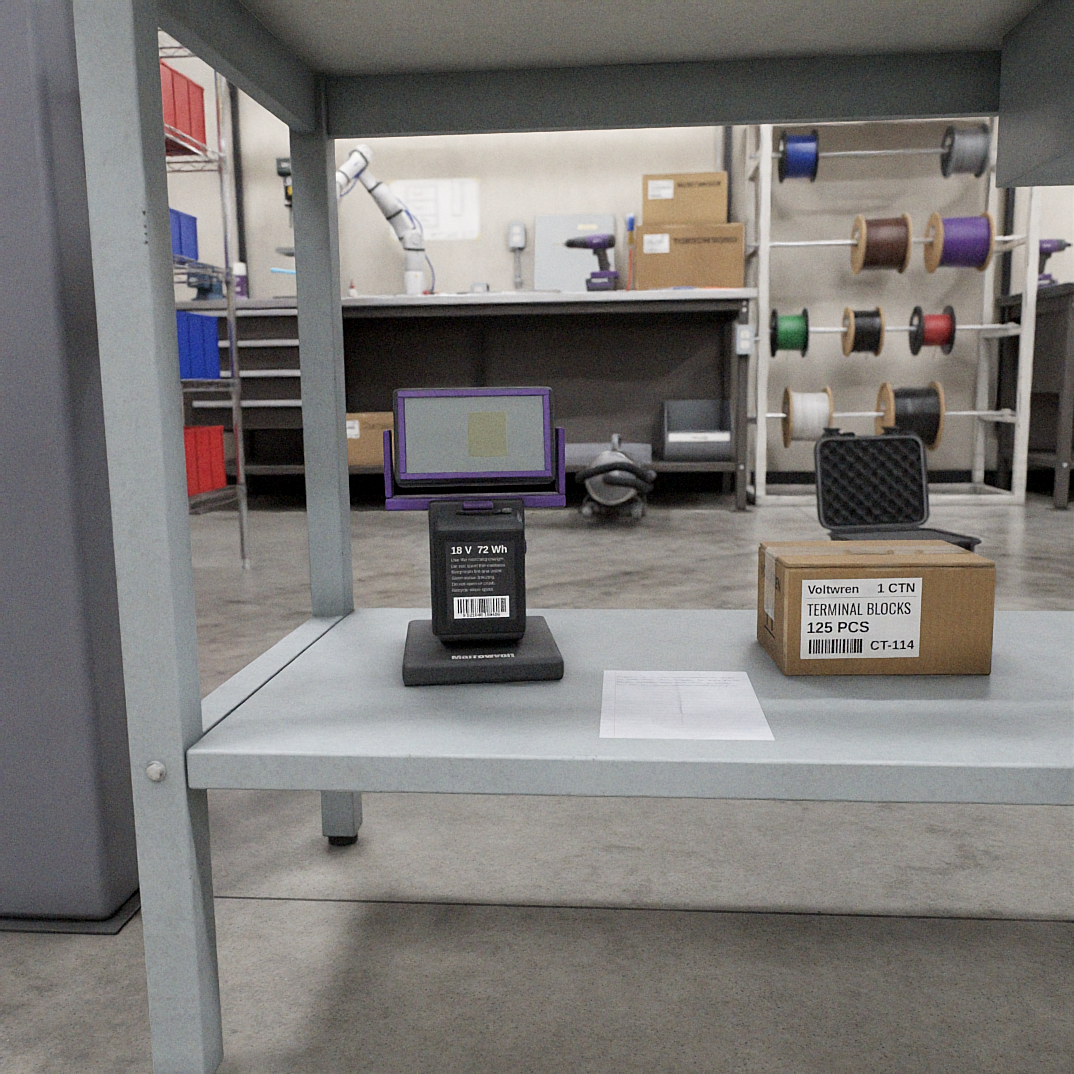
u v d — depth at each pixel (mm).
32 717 1009
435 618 974
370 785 731
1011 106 973
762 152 4227
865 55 1047
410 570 3024
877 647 894
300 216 1108
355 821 1213
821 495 2853
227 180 2929
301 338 1128
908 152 4374
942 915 1040
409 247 4712
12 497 977
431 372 4984
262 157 4985
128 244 686
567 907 1067
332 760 731
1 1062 833
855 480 2877
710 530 3751
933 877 1120
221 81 2889
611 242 4156
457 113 1088
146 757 740
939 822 1258
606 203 4885
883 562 887
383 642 1041
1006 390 4747
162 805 744
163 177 709
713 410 4737
